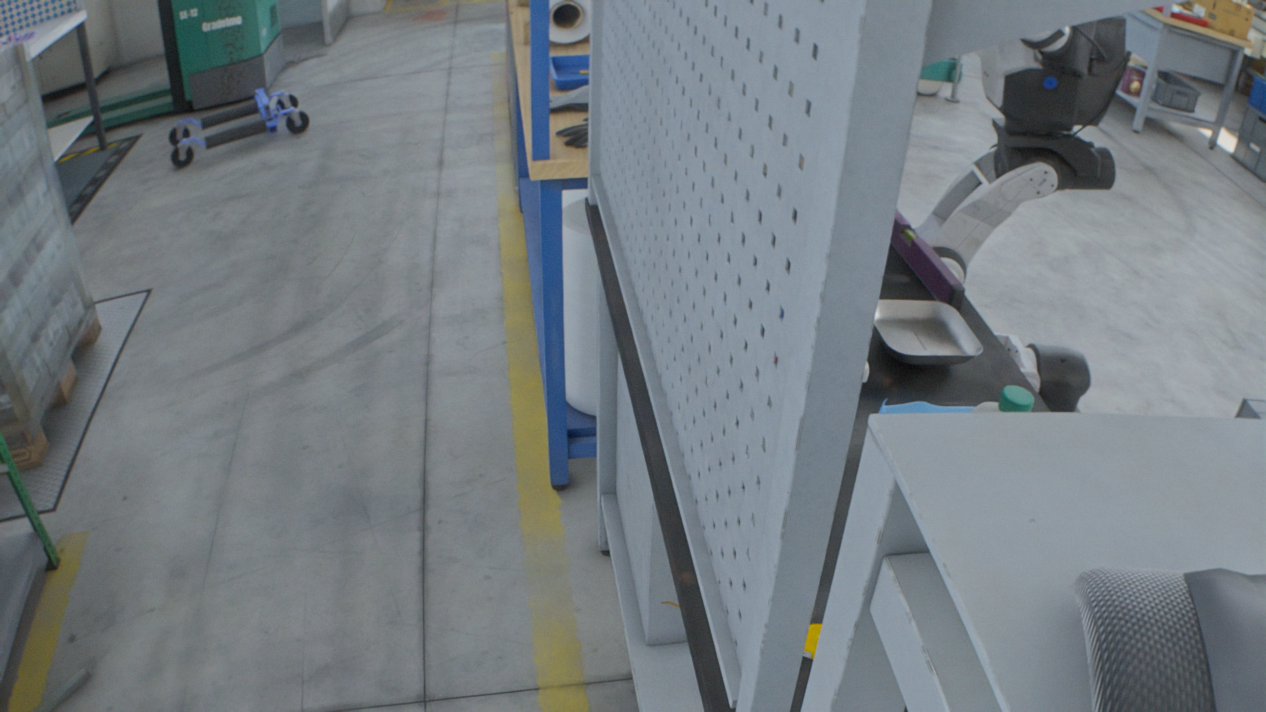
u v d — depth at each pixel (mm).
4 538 2098
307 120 4045
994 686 359
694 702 1798
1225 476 451
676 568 1058
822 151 454
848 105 409
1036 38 1407
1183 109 4854
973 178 2020
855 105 408
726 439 835
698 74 753
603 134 1446
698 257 855
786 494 615
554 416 2235
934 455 437
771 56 551
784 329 623
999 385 1324
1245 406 2458
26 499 2017
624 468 1925
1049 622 377
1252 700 281
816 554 660
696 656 988
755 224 654
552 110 1895
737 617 874
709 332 850
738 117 652
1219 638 297
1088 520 418
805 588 686
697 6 718
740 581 846
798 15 487
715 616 922
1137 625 314
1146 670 301
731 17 624
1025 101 1717
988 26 406
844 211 456
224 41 4118
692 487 1021
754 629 745
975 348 1327
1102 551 406
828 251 475
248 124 3897
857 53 385
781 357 639
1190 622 311
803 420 565
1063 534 410
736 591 866
